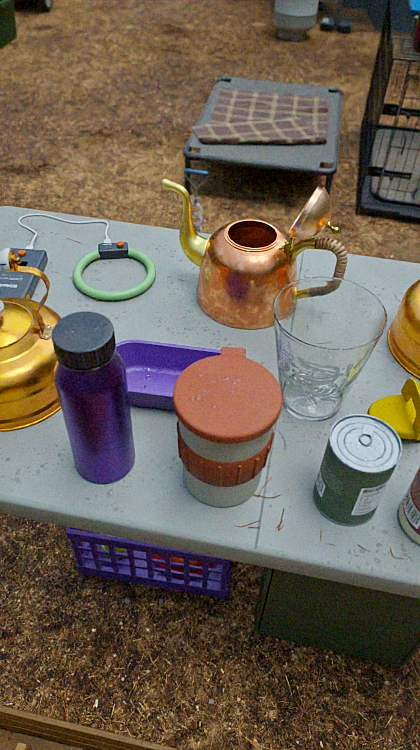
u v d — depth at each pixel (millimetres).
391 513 674
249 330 887
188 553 1206
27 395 711
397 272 1003
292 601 1126
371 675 1239
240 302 856
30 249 975
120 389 593
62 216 1092
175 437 741
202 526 655
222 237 856
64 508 666
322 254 1033
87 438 621
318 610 1130
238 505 675
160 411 770
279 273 841
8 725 1076
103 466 660
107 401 586
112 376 577
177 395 588
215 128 2625
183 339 868
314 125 2701
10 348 701
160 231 1067
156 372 813
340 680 1230
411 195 2555
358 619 1120
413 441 749
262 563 655
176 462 714
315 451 733
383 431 620
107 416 601
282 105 2860
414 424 729
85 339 548
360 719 1180
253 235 942
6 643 1258
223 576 1261
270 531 653
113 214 2473
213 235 873
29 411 731
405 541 650
